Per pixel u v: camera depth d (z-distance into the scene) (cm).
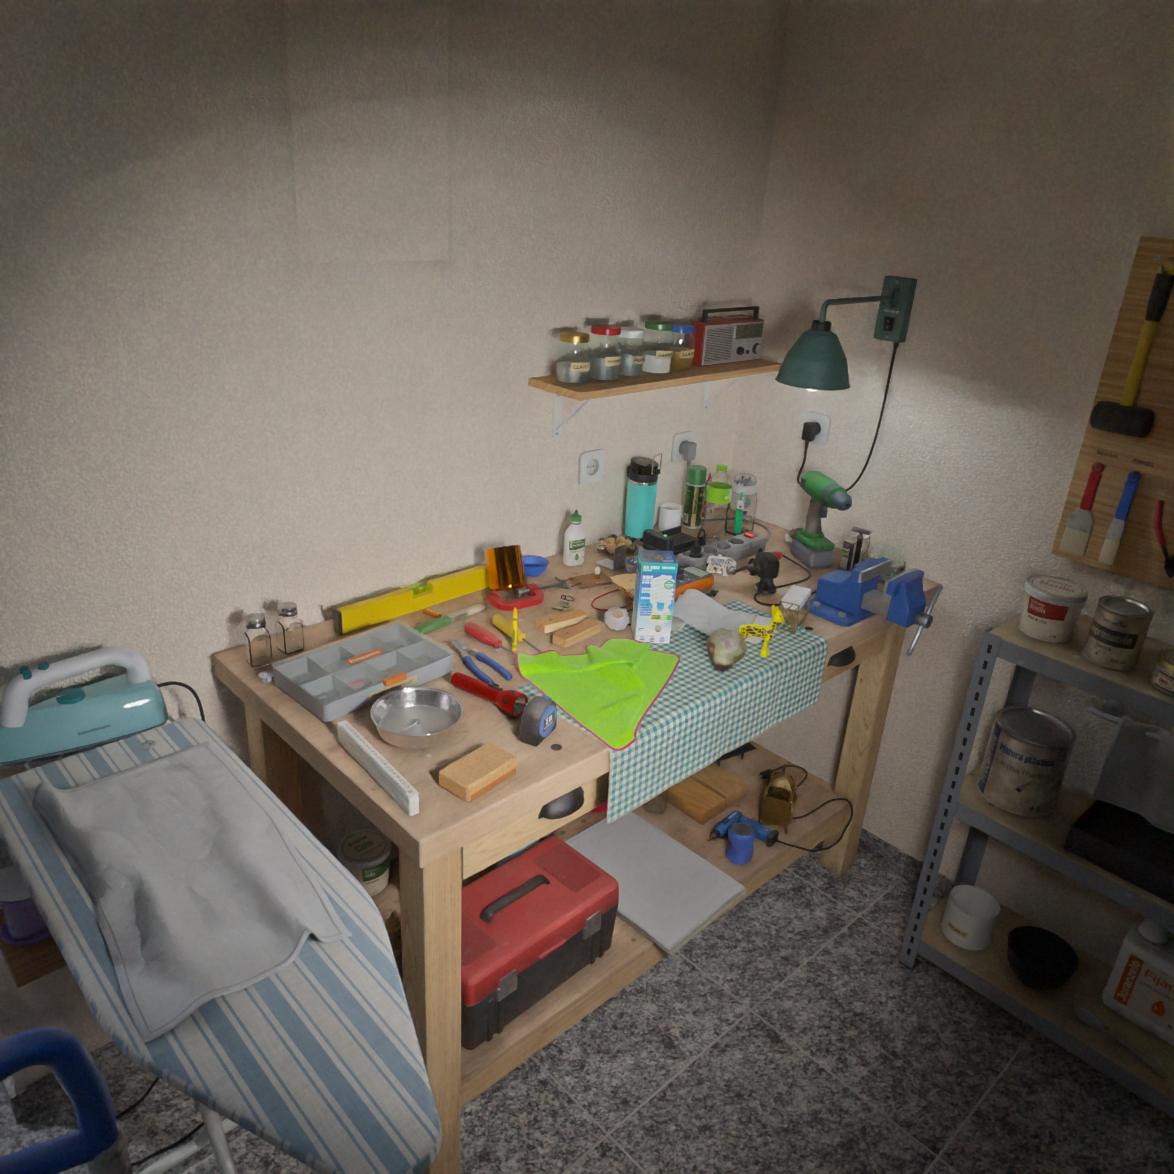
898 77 206.8
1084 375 193.7
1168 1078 191.2
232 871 121.3
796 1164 180.0
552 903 181.4
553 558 224.4
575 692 166.6
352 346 172.7
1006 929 227.6
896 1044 206.8
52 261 135.1
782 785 229.3
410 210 171.5
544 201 191.6
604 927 188.8
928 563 229.9
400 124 164.6
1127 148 178.5
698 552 220.7
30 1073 177.2
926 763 244.1
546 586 206.1
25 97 126.5
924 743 243.1
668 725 160.5
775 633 193.7
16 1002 170.3
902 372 222.9
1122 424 181.1
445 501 200.1
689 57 205.5
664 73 202.2
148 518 157.3
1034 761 197.1
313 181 157.4
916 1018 213.6
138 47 133.6
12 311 133.8
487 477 206.0
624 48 192.6
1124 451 188.9
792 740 275.9
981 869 239.7
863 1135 186.3
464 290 185.5
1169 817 167.1
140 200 140.3
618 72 193.6
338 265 165.5
